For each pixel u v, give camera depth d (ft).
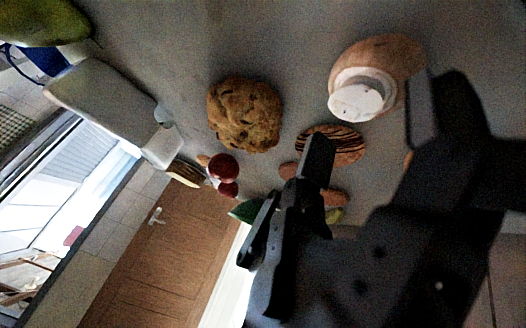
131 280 3.653
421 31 0.245
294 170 0.762
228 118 0.489
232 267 4.594
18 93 4.218
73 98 0.551
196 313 3.898
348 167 0.644
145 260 3.856
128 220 4.352
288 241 0.213
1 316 3.164
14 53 3.658
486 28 0.213
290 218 0.236
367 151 0.526
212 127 0.572
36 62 1.132
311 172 0.300
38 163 4.376
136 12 0.401
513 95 0.261
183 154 1.376
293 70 0.387
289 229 0.224
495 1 0.191
